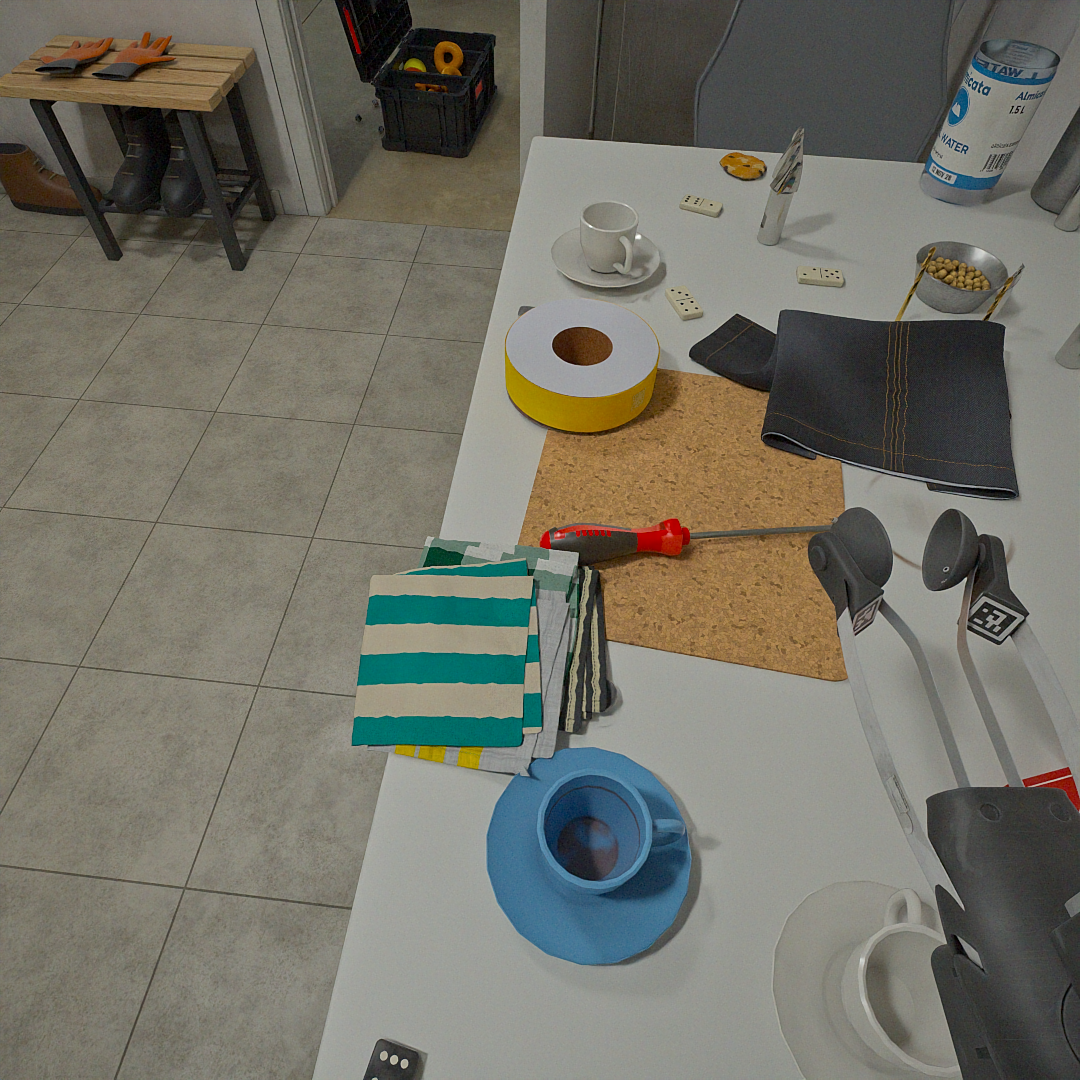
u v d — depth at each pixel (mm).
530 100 1165
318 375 1766
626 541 537
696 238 834
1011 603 311
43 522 1482
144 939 1039
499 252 2098
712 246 825
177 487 1544
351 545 1462
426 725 465
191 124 1708
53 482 1546
